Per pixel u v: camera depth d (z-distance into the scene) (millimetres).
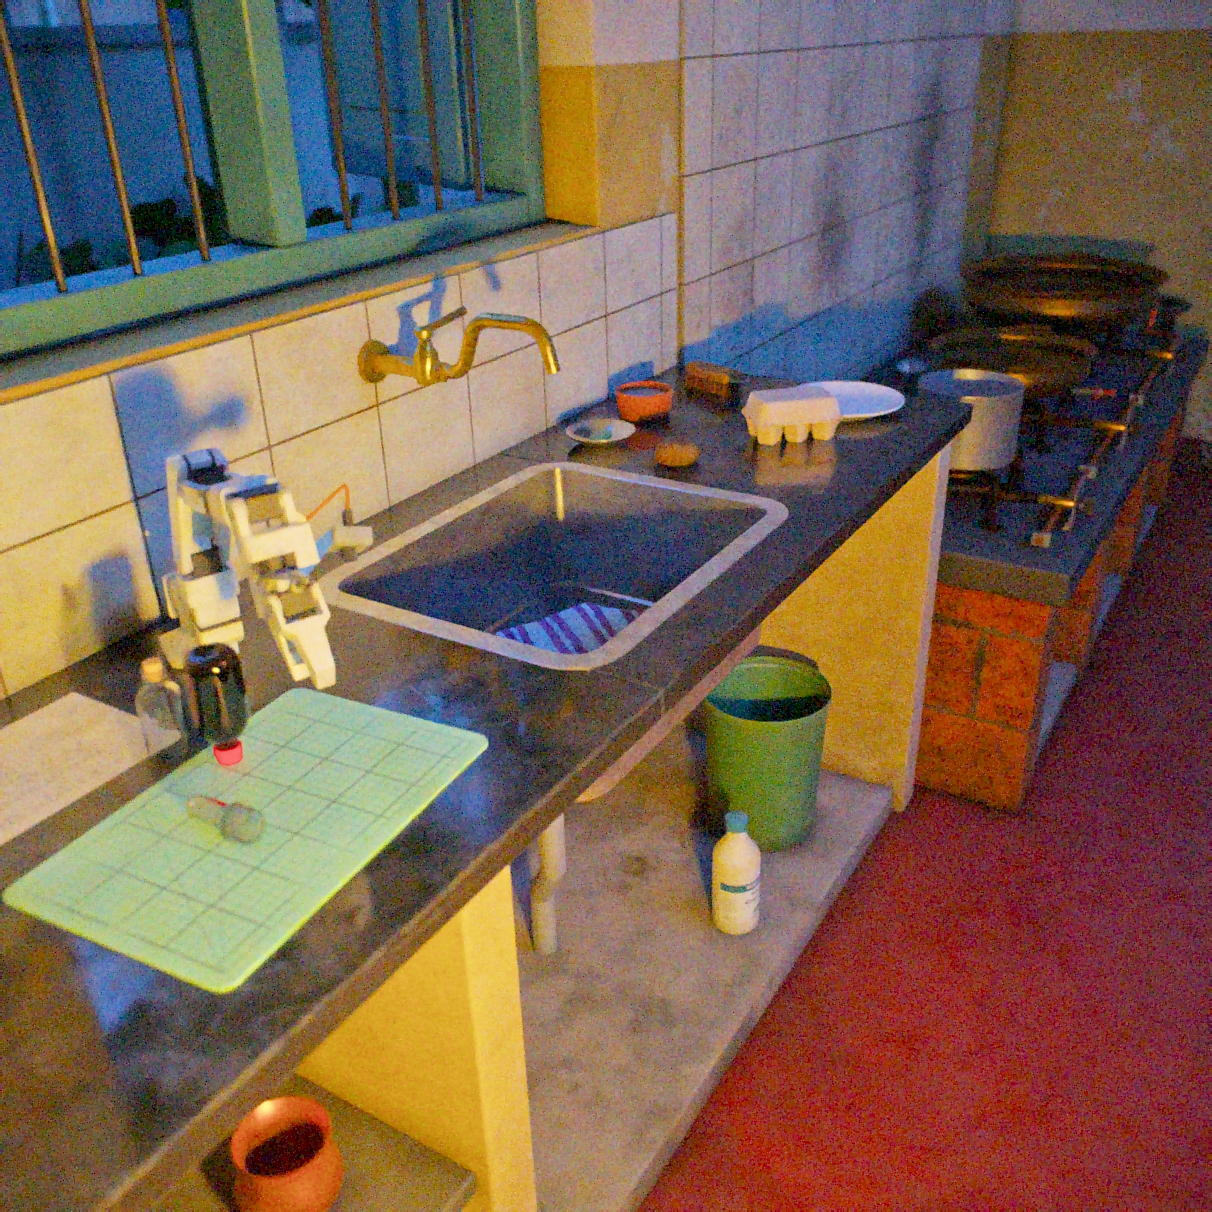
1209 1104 1727
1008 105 3931
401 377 1625
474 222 1866
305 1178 1081
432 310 1650
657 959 1942
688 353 2342
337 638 1305
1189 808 2367
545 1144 1626
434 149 1781
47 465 1192
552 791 1034
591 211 1982
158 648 1295
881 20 2832
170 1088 752
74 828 1002
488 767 1069
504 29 1872
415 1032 1125
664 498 1706
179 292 1419
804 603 2294
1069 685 2734
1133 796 2408
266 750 1099
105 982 838
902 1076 1788
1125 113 3761
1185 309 3688
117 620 1306
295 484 1495
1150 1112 1717
